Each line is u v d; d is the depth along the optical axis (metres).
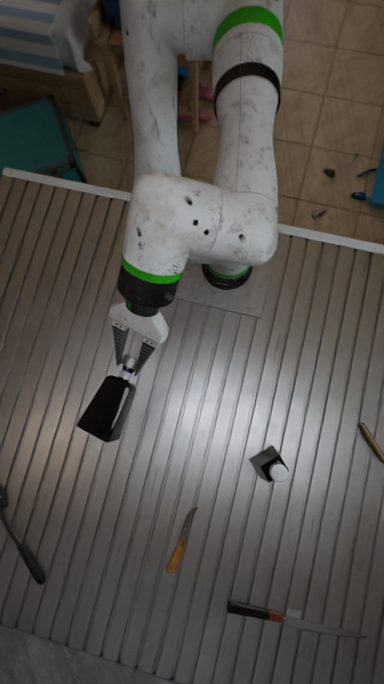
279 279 1.069
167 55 0.650
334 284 1.058
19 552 0.970
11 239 1.138
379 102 1.985
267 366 1.030
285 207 1.916
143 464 1.005
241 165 0.519
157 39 0.629
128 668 0.921
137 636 0.937
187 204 0.472
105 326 1.088
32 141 1.810
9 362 1.074
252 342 1.044
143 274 0.529
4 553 0.988
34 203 1.157
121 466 1.008
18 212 1.165
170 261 0.518
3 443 1.048
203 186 0.489
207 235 0.495
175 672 0.920
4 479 1.019
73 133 2.058
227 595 0.941
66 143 1.796
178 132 2.023
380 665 0.897
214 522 0.971
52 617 0.955
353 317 1.039
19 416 1.046
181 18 0.606
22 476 1.018
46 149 1.798
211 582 0.948
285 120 1.998
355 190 1.910
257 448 0.996
